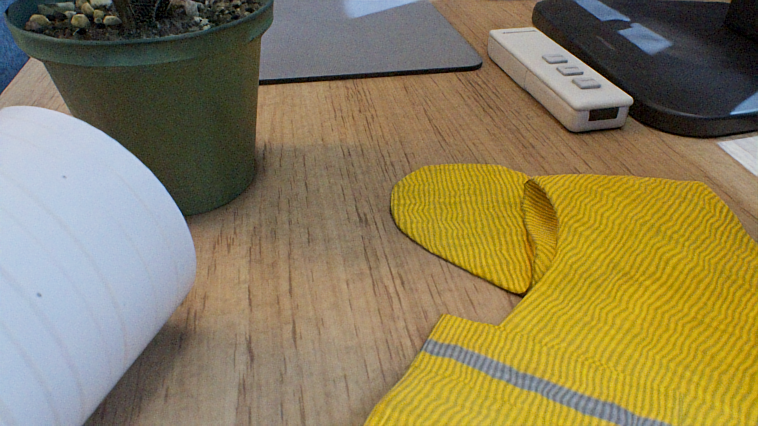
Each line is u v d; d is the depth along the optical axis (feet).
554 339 0.624
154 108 0.681
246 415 0.552
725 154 0.981
